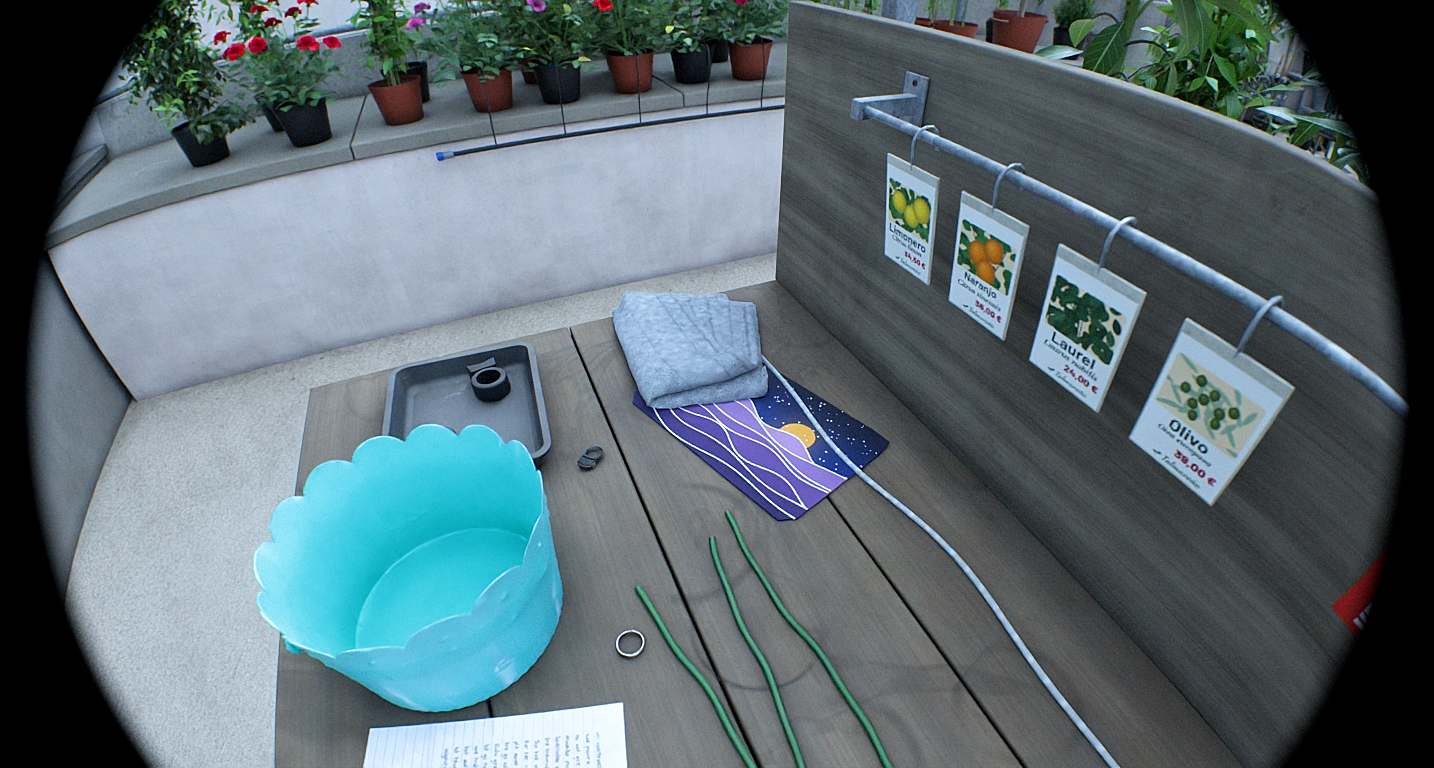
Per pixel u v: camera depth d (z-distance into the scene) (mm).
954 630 438
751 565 483
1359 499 250
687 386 622
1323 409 263
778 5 2031
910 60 474
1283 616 303
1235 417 264
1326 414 262
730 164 2238
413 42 1752
